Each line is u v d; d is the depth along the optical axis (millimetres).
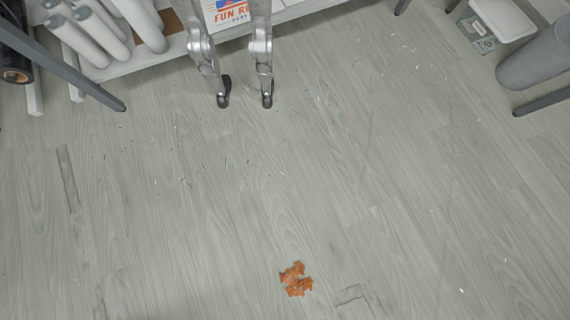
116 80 1115
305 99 1087
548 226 921
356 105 1078
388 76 1125
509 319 827
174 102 1081
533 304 841
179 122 1050
